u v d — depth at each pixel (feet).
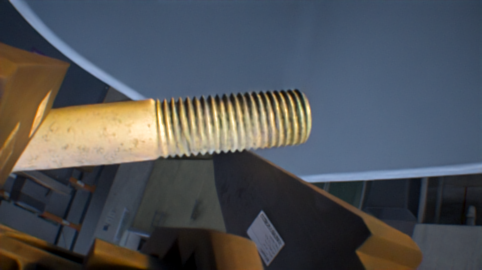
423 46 1.007
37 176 6.479
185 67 1.083
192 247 0.203
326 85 1.243
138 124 0.414
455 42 0.929
